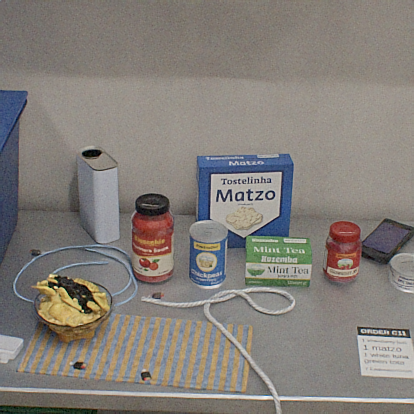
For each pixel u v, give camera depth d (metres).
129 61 1.878
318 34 1.842
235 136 1.957
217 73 1.887
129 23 1.837
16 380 1.530
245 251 1.812
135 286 1.775
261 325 1.681
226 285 1.792
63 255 1.872
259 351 1.614
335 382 1.545
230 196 1.847
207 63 1.877
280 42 1.852
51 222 1.986
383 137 1.952
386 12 1.816
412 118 1.929
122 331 1.649
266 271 1.775
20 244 1.905
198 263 1.758
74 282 1.603
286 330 1.670
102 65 1.883
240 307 1.729
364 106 1.917
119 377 1.538
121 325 1.664
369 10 1.815
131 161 1.991
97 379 1.536
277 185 1.849
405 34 1.838
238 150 1.974
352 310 1.728
